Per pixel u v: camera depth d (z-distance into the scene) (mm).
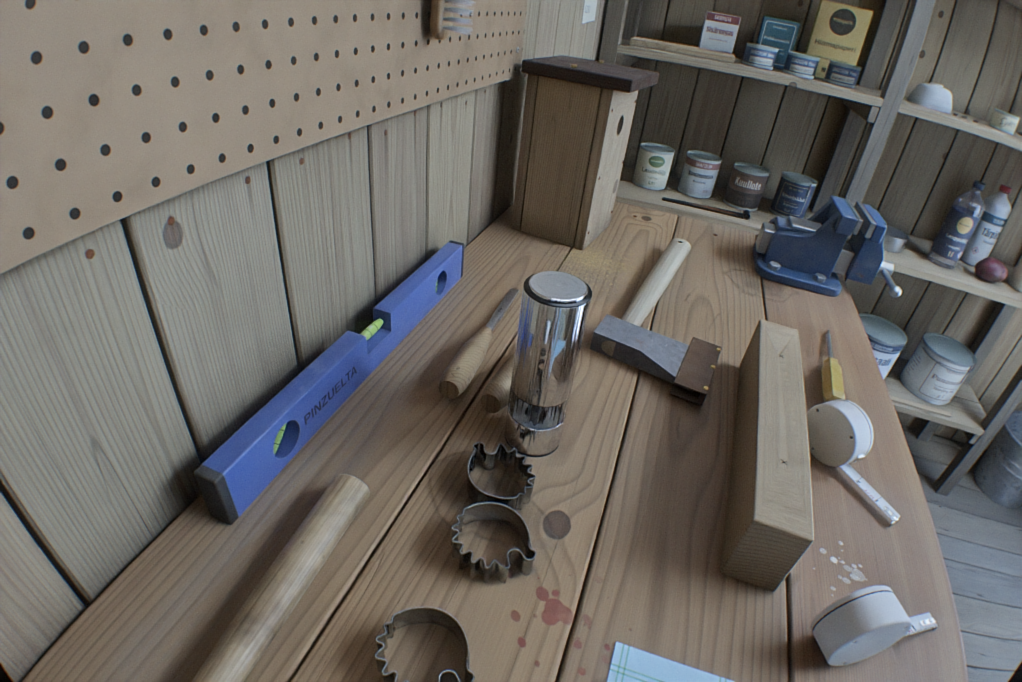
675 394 559
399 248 626
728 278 821
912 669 327
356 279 554
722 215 1482
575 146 775
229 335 398
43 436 267
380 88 458
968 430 1489
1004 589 1313
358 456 453
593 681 318
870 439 465
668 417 535
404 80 491
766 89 1526
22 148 201
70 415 282
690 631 350
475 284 724
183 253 335
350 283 545
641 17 1545
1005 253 1483
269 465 411
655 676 322
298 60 353
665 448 498
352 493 393
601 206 857
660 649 338
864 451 467
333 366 470
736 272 843
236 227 375
